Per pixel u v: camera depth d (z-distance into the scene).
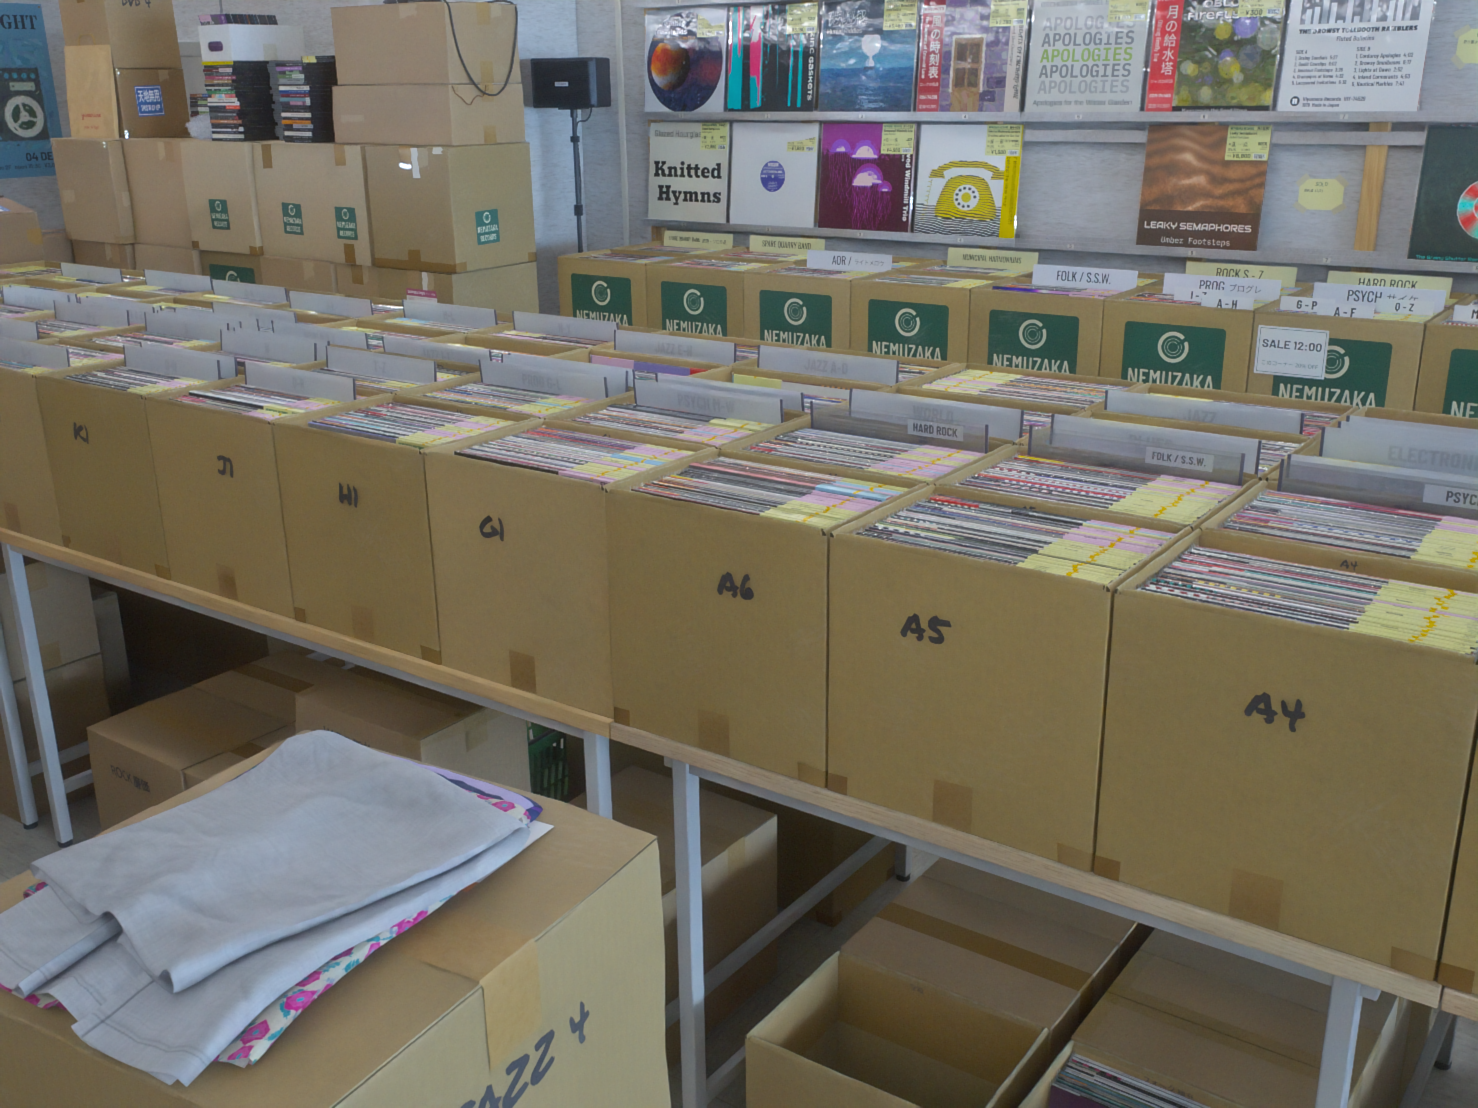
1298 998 2.024
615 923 0.941
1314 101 3.437
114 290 3.715
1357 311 3.058
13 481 2.771
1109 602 1.467
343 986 0.818
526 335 3.012
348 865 0.894
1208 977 2.073
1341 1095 1.493
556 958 0.883
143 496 2.511
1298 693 1.375
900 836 1.751
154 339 3.030
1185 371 3.255
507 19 4.082
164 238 4.833
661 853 2.424
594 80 4.453
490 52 4.052
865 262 3.941
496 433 2.146
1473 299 3.291
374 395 2.442
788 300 3.839
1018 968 2.098
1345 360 3.046
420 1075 0.781
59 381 2.575
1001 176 3.966
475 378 2.563
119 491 2.553
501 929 0.869
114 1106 0.772
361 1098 0.741
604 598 1.904
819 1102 1.916
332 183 4.245
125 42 4.827
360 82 4.165
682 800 1.955
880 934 2.186
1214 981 2.064
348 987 0.817
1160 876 1.515
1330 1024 1.479
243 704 3.036
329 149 4.210
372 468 2.119
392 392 2.432
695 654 1.826
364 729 2.368
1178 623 1.427
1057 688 1.529
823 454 2.029
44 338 3.024
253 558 2.362
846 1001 2.163
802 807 1.833
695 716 1.855
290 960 0.789
